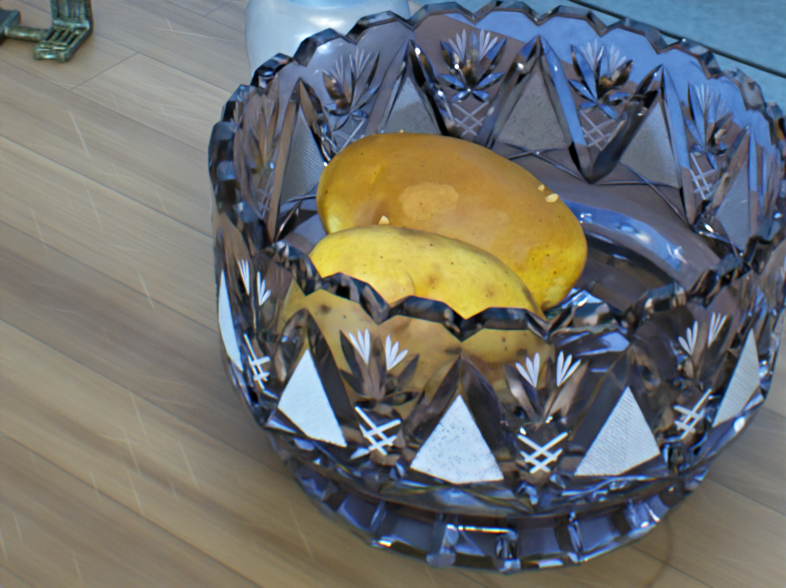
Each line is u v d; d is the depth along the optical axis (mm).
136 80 848
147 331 702
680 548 615
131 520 621
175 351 692
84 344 695
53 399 669
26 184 779
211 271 733
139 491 632
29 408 665
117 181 782
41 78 848
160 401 669
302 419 571
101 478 637
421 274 566
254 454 648
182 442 652
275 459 646
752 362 578
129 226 756
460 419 542
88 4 871
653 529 622
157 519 621
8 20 878
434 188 631
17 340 696
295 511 626
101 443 651
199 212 765
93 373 681
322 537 616
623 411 547
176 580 599
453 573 604
